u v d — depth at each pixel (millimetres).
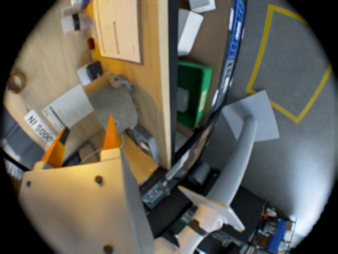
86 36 292
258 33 393
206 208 395
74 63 331
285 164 717
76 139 543
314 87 257
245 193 1349
